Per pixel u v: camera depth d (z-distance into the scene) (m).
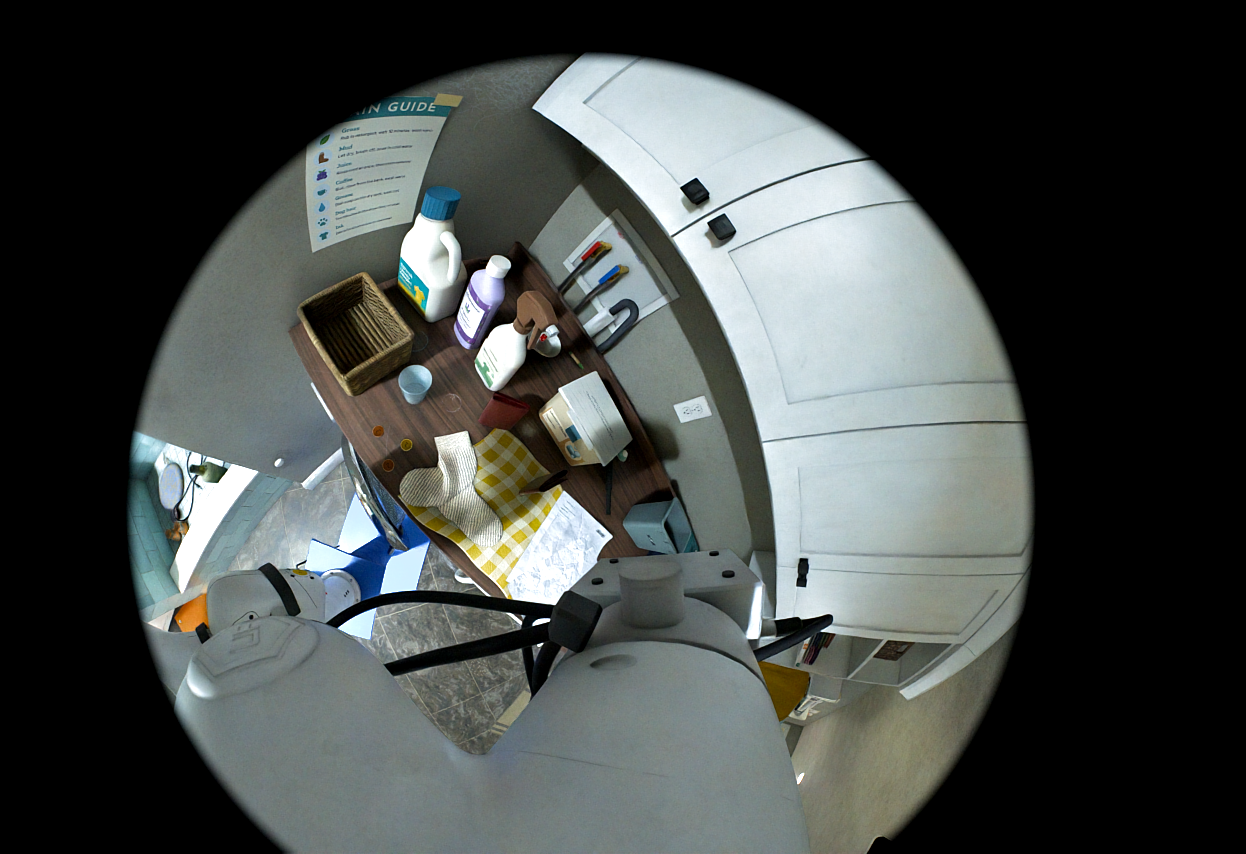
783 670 0.803
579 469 0.666
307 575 0.212
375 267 0.249
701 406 0.643
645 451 0.809
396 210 0.150
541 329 0.315
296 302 0.156
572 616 0.055
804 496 0.331
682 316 0.487
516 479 0.546
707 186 0.103
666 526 0.796
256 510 0.508
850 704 0.958
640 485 0.838
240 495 0.355
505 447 0.528
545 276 0.519
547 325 0.305
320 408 0.490
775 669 0.838
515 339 0.362
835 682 0.549
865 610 0.327
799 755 1.628
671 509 0.721
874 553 0.261
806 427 0.257
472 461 0.474
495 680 1.418
